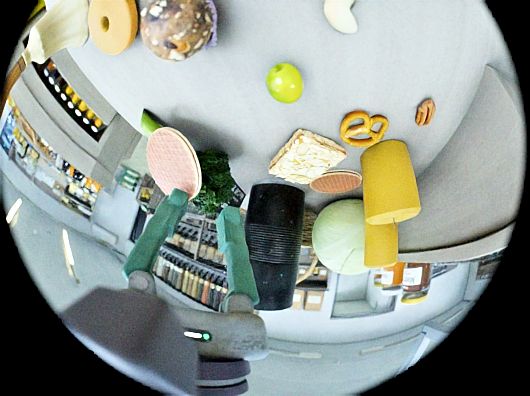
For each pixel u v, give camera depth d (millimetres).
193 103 138
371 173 134
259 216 225
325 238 230
